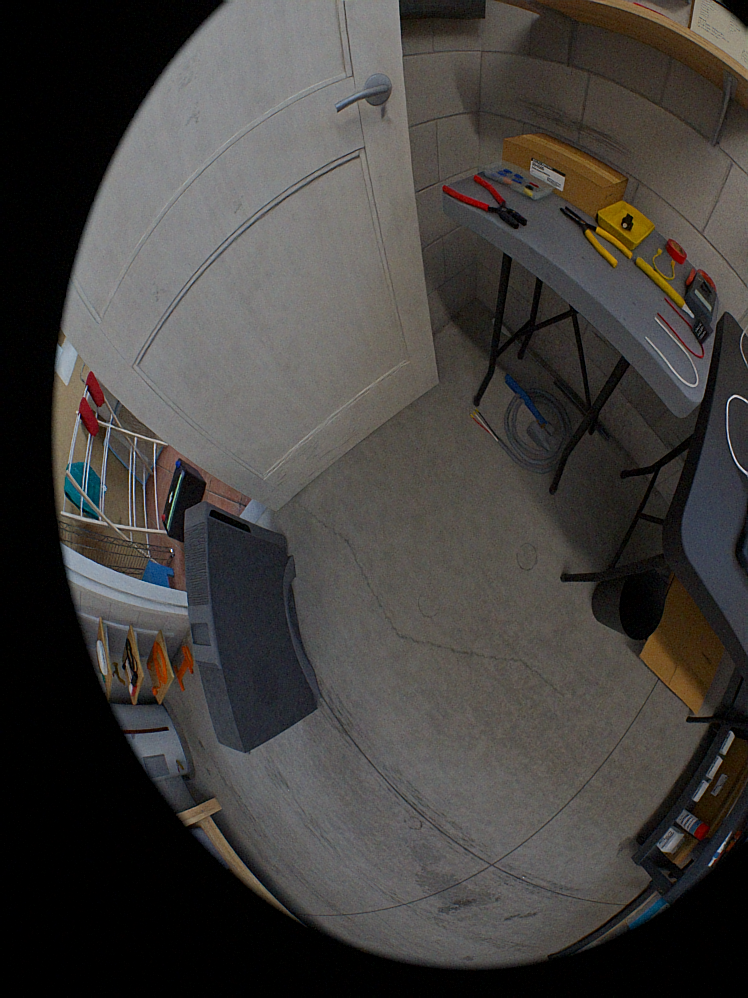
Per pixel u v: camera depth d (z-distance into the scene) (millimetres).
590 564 918
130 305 150
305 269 487
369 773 598
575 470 1050
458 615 861
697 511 252
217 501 948
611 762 600
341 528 955
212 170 184
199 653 323
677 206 414
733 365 344
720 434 290
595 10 139
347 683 741
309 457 904
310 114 255
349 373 806
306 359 652
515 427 1094
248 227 323
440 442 1087
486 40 412
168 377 321
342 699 714
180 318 291
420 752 658
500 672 786
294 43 129
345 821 465
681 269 436
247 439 642
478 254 1156
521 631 840
